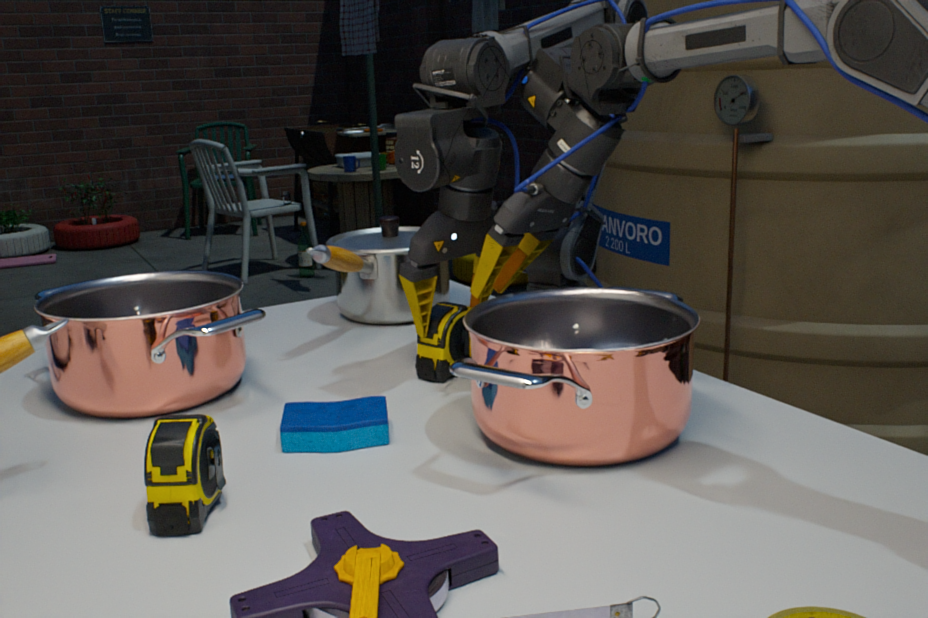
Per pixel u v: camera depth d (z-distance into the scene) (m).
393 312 1.218
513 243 0.920
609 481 0.752
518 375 0.700
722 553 0.636
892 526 0.664
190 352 0.920
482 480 0.763
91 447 0.861
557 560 0.635
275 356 1.119
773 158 1.986
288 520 0.706
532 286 1.070
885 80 0.603
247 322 0.902
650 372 0.749
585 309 0.932
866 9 0.605
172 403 0.923
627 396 0.746
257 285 5.336
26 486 0.783
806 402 2.105
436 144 0.852
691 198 2.147
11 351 0.741
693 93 2.086
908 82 0.591
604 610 0.552
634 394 0.748
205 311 0.926
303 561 0.646
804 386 2.097
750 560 0.626
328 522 0.657
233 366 0.973
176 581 0.626
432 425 0.884
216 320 0.940
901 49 0.591
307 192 5.551
